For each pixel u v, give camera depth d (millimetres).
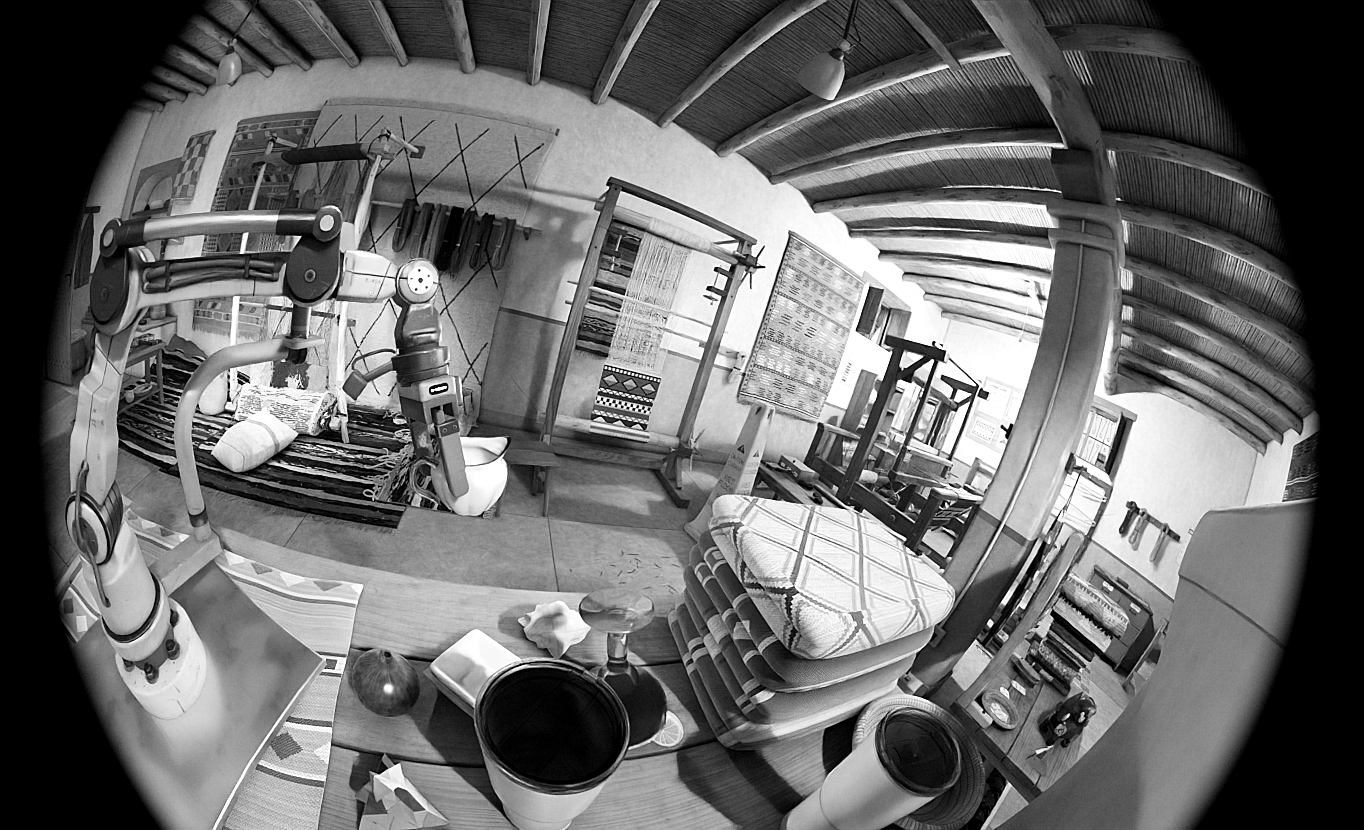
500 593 506
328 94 1163
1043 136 775
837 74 593
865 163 2113
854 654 363
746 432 2155
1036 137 816
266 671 177
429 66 1495
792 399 3911
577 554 1786
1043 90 445
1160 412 1639
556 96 2041
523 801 150
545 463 1854
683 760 343
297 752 139
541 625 445
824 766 359
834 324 3770
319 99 1138
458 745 265
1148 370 1646
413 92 1558
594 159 2385
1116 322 1312
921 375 2638
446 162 1937
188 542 149
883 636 346
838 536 529
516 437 2848
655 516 2428
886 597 394
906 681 1040
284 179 1310
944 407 2992
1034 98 648
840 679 356
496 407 2871
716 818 274
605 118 2259
